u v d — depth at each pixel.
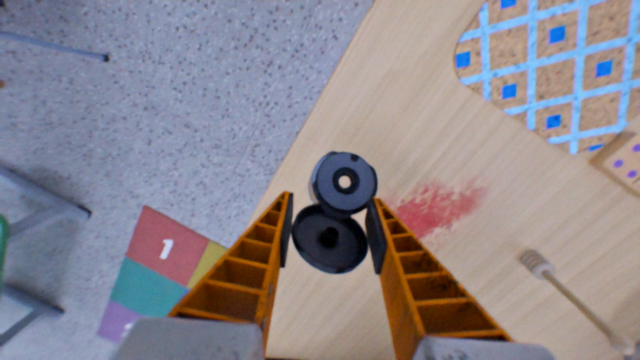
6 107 1.075
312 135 0.270
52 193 1.204
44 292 1.446
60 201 1.179
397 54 0.237
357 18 0.838
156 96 0.994
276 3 0.846
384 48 0.236
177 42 0.919
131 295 1.372
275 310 0.361
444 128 0.255
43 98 1.044
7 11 0.941
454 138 0.257
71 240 1.292
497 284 0.310
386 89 0.248
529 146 0.253
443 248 0.301
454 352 0.058
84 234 1.270
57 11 0.924
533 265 0.274
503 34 0.220
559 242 0.284
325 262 0.107
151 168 1.105
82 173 1.149
